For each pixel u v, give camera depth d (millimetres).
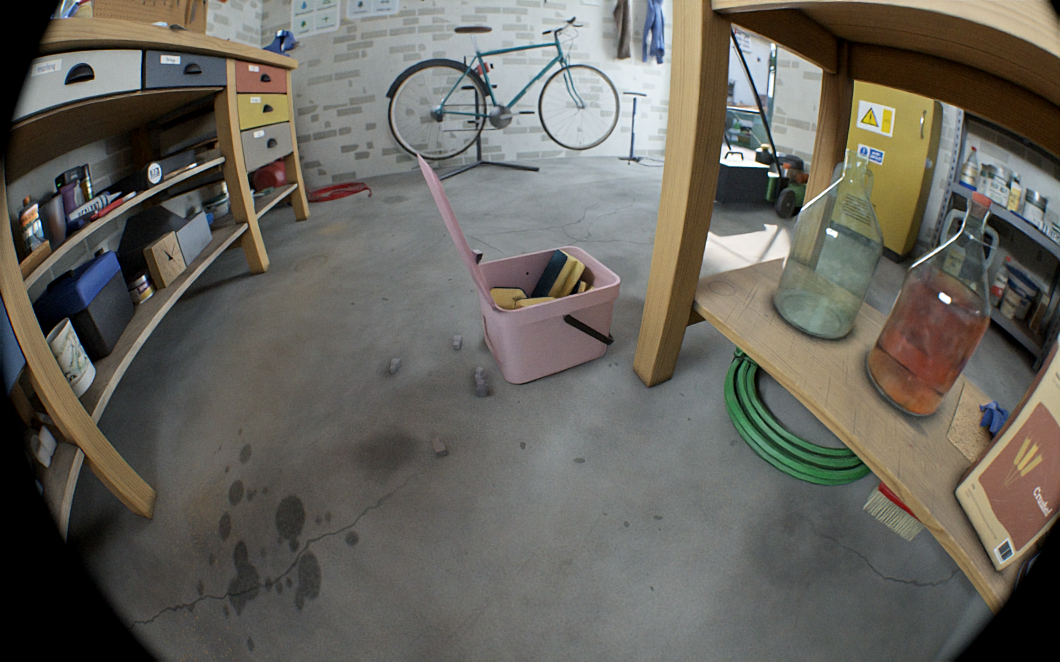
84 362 177
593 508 435
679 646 225
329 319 831
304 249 1249
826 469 410
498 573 337
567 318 625
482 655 223
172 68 392
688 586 306
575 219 1541
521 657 225
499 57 2441
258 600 190
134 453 270
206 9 808
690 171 460
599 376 695
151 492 220
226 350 656
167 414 411
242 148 885
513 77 2559
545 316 606
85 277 213
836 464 390
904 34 283
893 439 268
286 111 1281
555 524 412
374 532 365
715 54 387
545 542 385
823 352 442
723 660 189
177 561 152
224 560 217
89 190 310
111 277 312
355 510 390
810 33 444
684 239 512
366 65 2093
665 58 2904
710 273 1103
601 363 731
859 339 459
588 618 279
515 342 611
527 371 658
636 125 3141
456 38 2250
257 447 440
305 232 1430
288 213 1734
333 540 334
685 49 401
